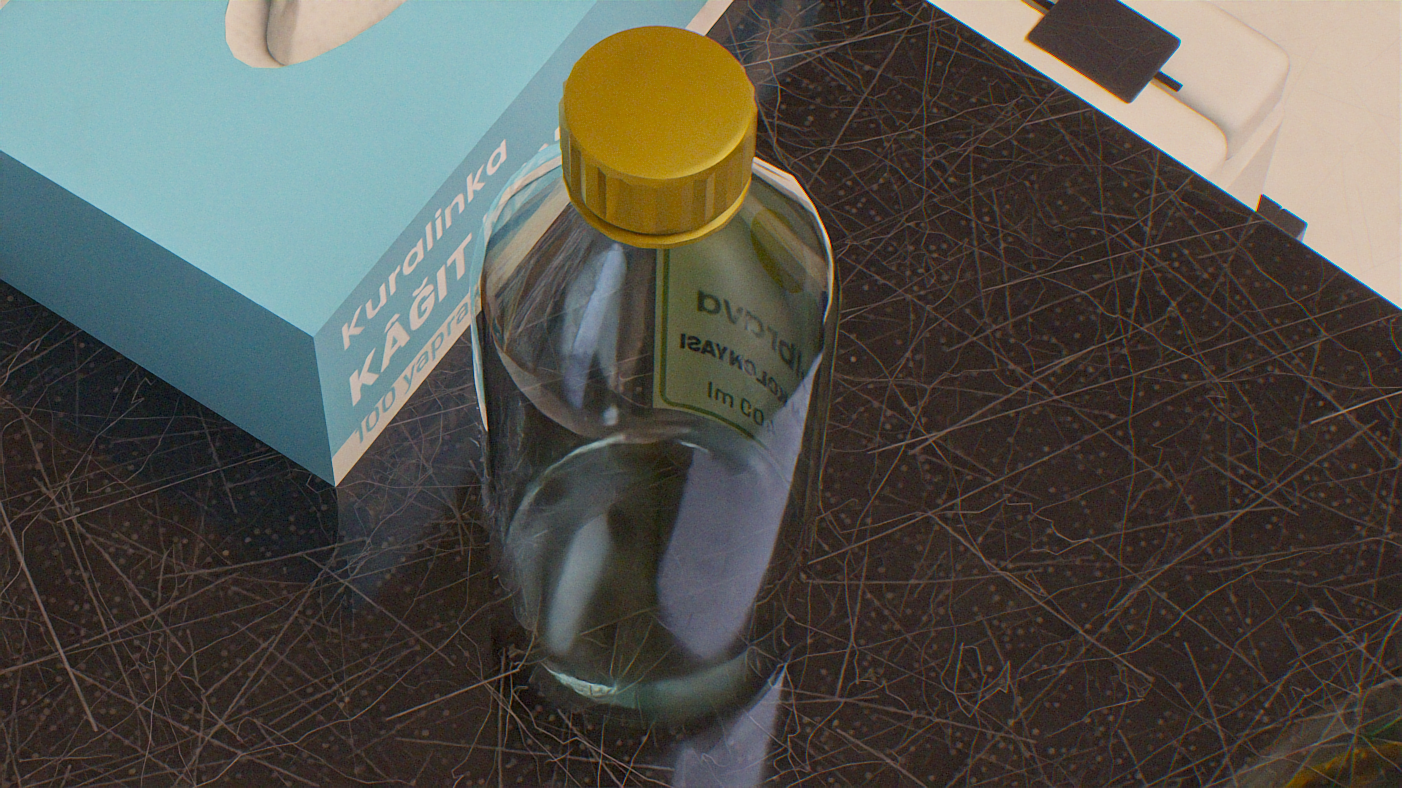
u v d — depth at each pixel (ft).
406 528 2.338
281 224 2.233
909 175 2.442
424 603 2.304
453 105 2.268
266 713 2.275
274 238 2.228
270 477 2.375
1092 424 2.308
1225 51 3.364
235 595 2.327
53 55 2.337
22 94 2.322
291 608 2.316
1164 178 2.411
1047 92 2.467
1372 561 2.218
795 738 2.211
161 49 2.327
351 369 2.270
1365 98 3.782
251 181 2.255
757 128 2.483
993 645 2.226
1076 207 2.408
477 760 2.234
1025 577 2.251
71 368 2.447
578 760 2.224
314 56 2.351
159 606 2.331
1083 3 3.383
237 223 2.238
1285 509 2.249
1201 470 2.276
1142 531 2.257
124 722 2.285
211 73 2.310
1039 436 2.309
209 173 2.263
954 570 2.261
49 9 2.360
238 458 2.387
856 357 2.364
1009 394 2.330
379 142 2.259
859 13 2.529
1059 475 2.290
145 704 2.291
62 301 2.447
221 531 2.356
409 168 2.244
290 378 2.264
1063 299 2.367
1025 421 2.317
